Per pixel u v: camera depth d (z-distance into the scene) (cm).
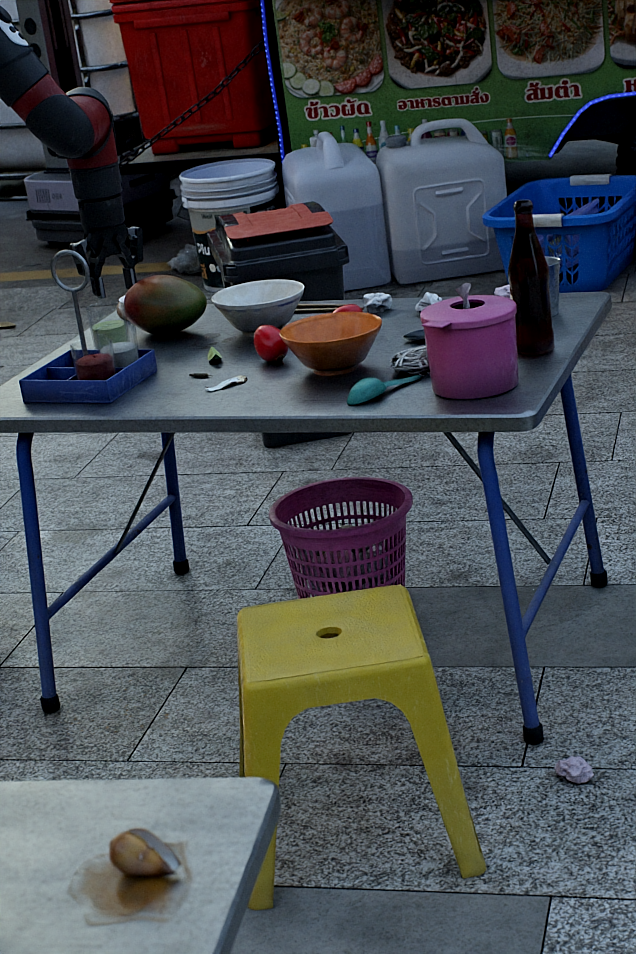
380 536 267.8
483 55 502.0
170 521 311.2
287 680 205.1
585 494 280.8
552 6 491.2
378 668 205.4
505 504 258.8
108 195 278.9
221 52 536.2
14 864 133.2
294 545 270.4
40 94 260.0
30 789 144.0
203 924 122.5
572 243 458.6
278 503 278.8
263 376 250.4
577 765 229.1
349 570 272.0
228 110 543.6
